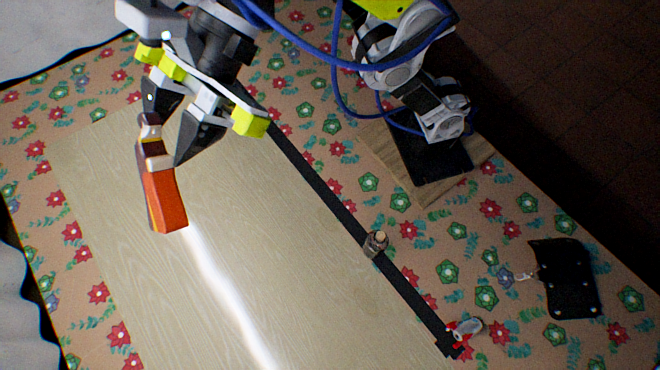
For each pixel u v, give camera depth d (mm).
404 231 642
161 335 565
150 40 260
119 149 713
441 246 630
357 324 573
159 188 333
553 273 591
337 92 401
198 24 298
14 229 703
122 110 755
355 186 681
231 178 686
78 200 665
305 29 863
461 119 569
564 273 590
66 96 772
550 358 554
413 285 601
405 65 403
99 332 568
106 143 719
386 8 328
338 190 677
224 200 666
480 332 570
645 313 584
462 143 702
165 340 562
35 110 755
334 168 698
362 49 405
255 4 266
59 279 604
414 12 335
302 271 609
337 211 658
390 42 390
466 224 648
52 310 583
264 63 815
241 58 307
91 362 550
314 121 746
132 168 695
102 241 631
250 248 626
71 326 572
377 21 405
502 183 684
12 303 540
